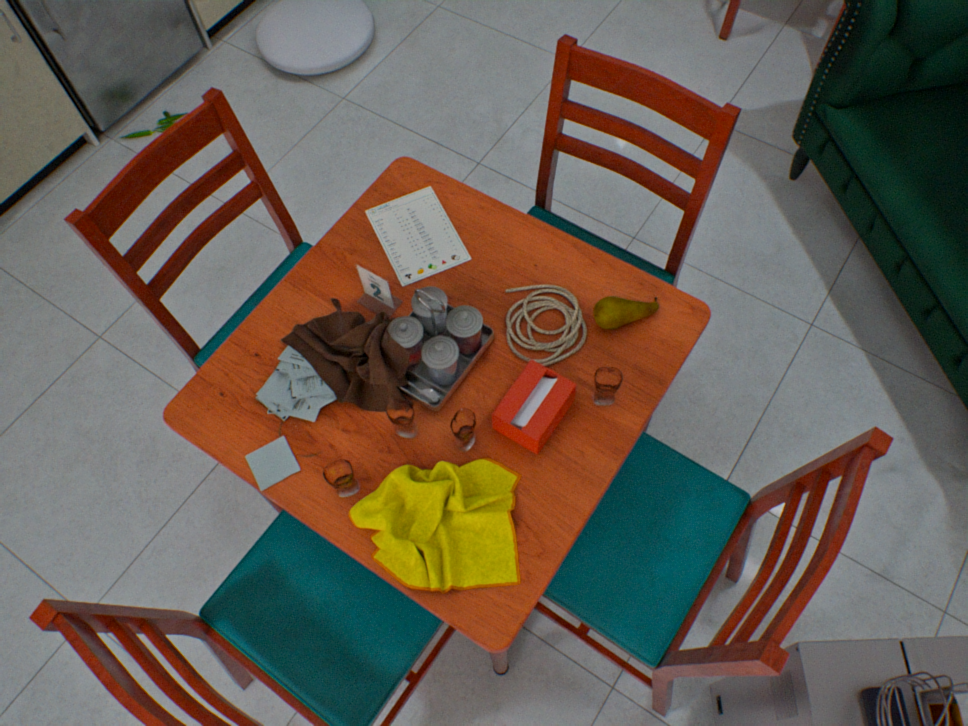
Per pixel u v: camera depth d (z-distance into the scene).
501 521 1.257
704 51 2.871
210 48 2.977
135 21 2.620
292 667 1.456
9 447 2.199
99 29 2.521
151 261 2.498
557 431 1.350
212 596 1.530
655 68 2.837
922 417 2.137
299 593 1.526
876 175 2.073
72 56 2.487
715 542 1.541
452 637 1.906
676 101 1.560
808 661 1.221
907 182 2.028
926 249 1.952
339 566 1.547
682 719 1.798
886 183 2.051
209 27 2.899
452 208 1.598
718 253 2.429
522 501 1.292
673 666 1.340
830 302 2.327
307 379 1.391
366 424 1.370
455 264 1.527
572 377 1.400
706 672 1.235
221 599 1.524
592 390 1.386
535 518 1.277
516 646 1.890
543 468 1.318
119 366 2.314
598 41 2.918
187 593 1.982
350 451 1.347
